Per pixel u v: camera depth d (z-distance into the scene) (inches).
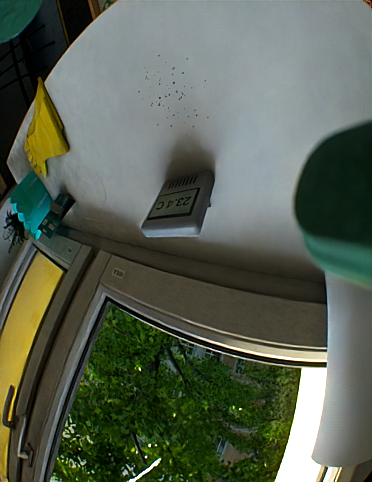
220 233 10.69
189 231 6.57
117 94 6.92
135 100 6.93
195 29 4.12
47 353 11.17
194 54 4.83
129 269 13.92
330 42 2.04
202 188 7.32
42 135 9.97
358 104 2.63
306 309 8.33
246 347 8.92
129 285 13.01
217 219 10.04
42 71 35.09
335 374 2.88
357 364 2.07
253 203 8.26
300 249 8.62
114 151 9.55
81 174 12.38
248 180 7.57
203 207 6.88
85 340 12.03
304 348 7.25
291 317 8.47
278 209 7.77
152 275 13.02
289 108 4.68
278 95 4.60
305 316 8.13
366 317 2.39
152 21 4.19
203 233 11.34
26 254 24.37
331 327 4.11
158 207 8.03
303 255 8.77
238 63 4.50
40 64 32.72
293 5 1.99
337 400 2.21
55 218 14.55
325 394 3.08
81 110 8.11
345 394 2.00
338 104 3.32
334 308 4.16
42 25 20.04
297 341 7.55
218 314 10.10
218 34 4.01
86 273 16.20
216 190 8.74
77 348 11.21
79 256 16.70
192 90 5.87
